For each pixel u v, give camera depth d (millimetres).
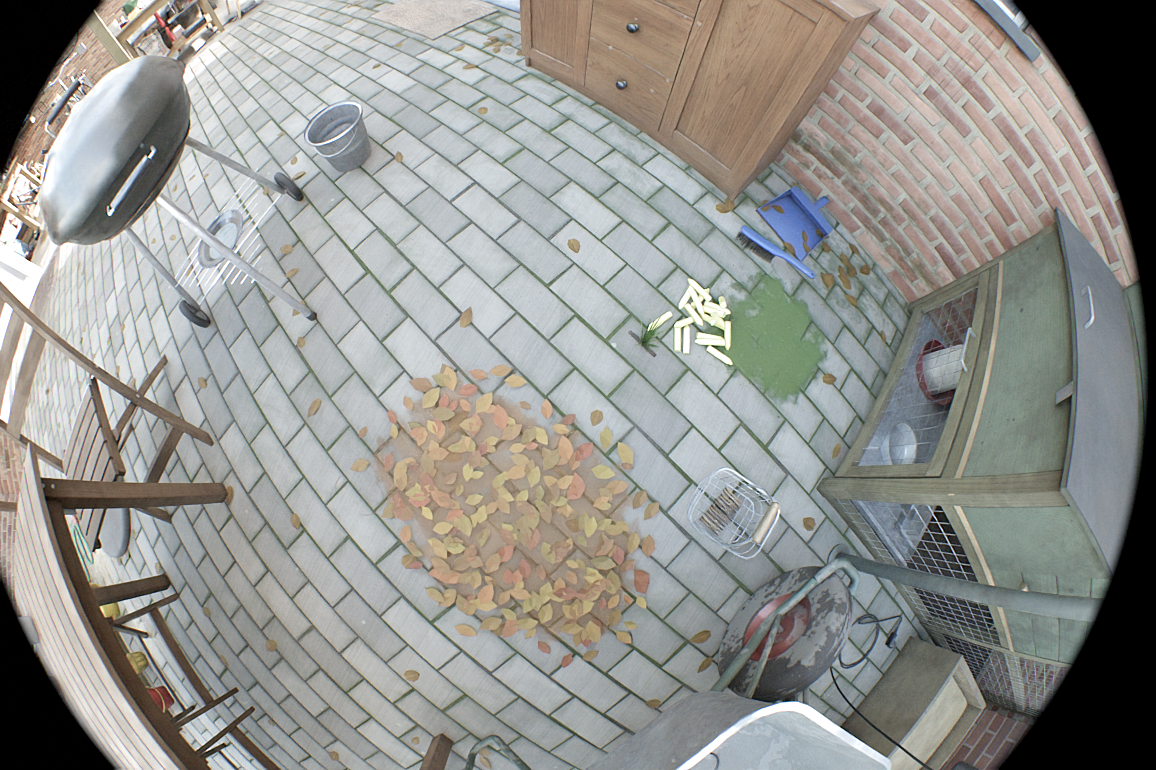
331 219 1126
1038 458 297
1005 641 406
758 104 785
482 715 829
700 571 938
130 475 901
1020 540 324
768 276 1117
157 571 830
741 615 860
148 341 1020
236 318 1045
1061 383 290
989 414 484
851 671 848
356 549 922
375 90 1269
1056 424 276
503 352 1047
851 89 752
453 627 889
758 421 1026
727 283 1108
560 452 980
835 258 1152
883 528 886
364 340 1041
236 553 888
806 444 1014
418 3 1448
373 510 951
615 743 814
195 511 906
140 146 330
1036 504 273
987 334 601
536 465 977
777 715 432
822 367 1065
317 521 932
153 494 608
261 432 973
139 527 862
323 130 1062
